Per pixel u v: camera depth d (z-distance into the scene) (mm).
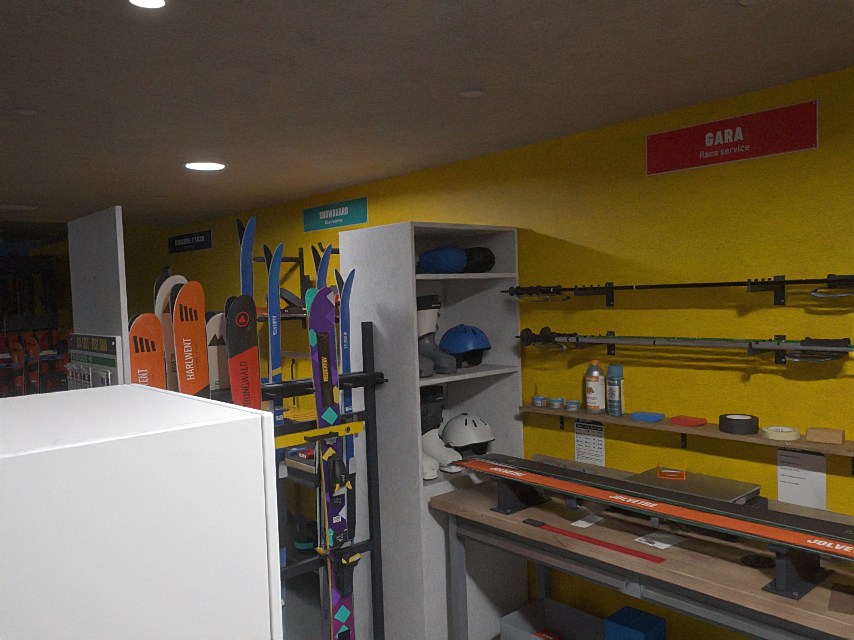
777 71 2167
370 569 3092
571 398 3023
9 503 472
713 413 2548
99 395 754
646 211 2703
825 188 2229
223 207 4894
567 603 3106
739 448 2484
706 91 2361
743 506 2100
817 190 2247
